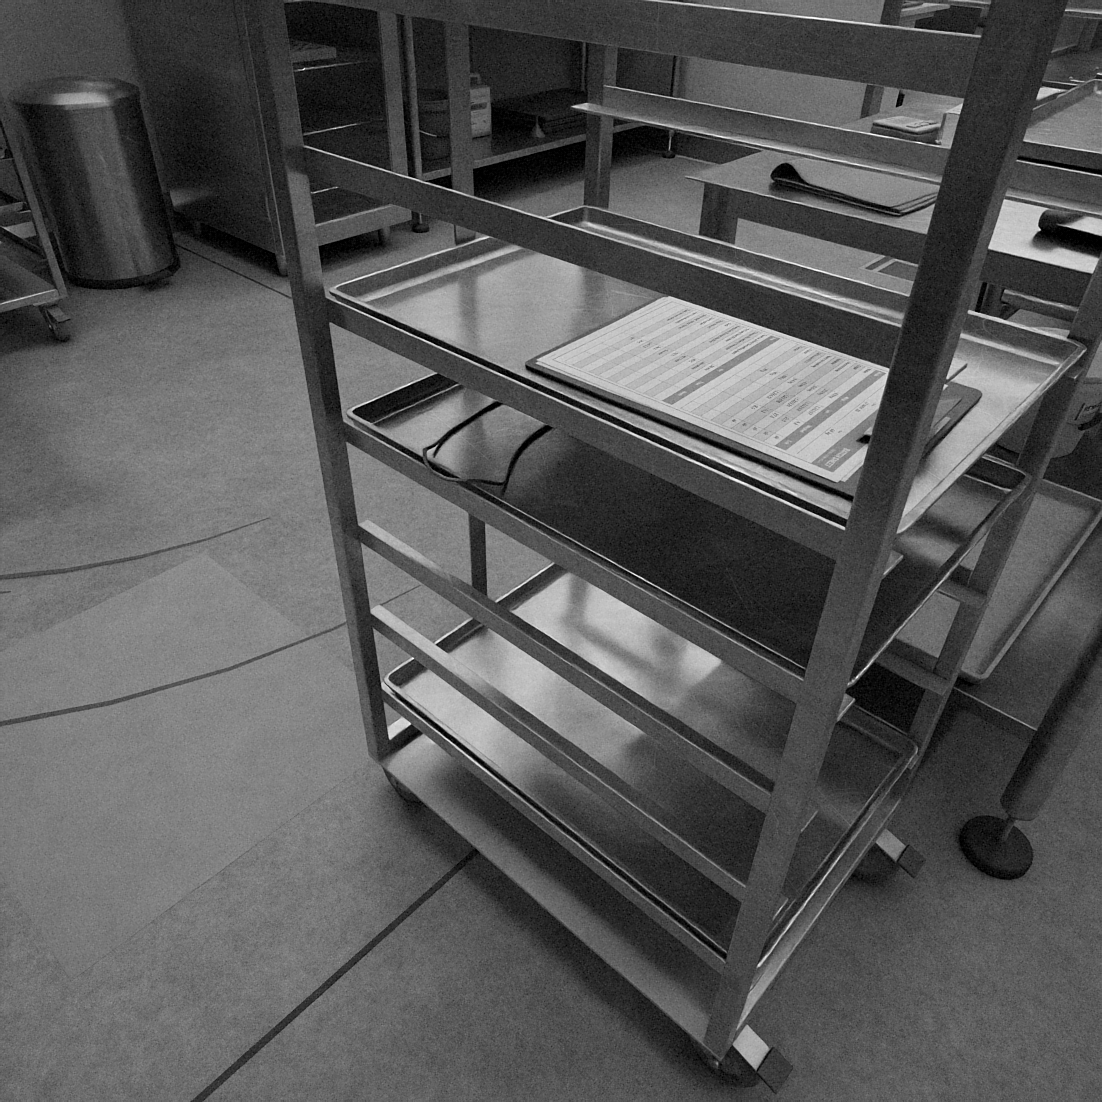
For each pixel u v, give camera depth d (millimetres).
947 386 764
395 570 1839
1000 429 669
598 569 761
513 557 1880
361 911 1233
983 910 1249
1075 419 1696
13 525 1944
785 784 684
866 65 436
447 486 866
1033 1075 1076
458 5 593
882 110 4122
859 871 1274
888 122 1311
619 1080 1065
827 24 440
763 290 531
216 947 1189
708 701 1221
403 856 1304
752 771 785
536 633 923
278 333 2775
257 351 2668
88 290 3034
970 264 425
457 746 1155
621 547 810
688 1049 1094
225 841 1319
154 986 1146
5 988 1141
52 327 2675
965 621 1019
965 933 1221
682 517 849
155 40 2982
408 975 1163
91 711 1518
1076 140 1315
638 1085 1061
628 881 1003
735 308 550
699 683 1248
